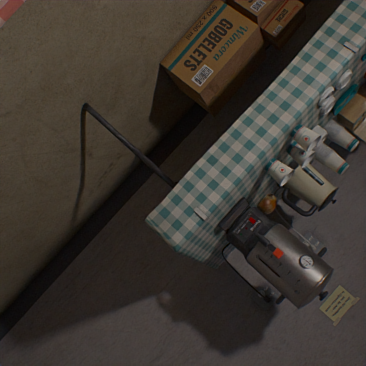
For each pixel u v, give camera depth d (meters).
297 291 1.809
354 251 2.281
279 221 2.407
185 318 2.395
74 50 1.731
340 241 2.309
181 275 2.458
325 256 2.308
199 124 2.661
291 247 1.869
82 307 2.545
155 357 2.380
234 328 2.323
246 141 1.692
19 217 2.160
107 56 1.885
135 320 2.455
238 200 1.819
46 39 1.601
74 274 2.607
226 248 2.215
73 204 2.436
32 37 1.553
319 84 1.682
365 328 2.181
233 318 2.337
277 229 1.916
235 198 1.770
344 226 2.323
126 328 2.455
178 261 2.482
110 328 2.476
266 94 1.721
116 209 2.645
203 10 2.162
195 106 2.693
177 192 1.703
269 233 1.897
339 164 2.030
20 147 1.858
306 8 2.688
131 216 2.615
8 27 1.461
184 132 2.667
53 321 2.564
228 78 2.195
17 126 1.770
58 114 1.896
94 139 2.194
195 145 2.633
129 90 2.145
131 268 2.535
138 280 2.508
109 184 2.578
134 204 2.629
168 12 1.986
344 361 2.166
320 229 2.347
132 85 2.137
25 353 2.555
